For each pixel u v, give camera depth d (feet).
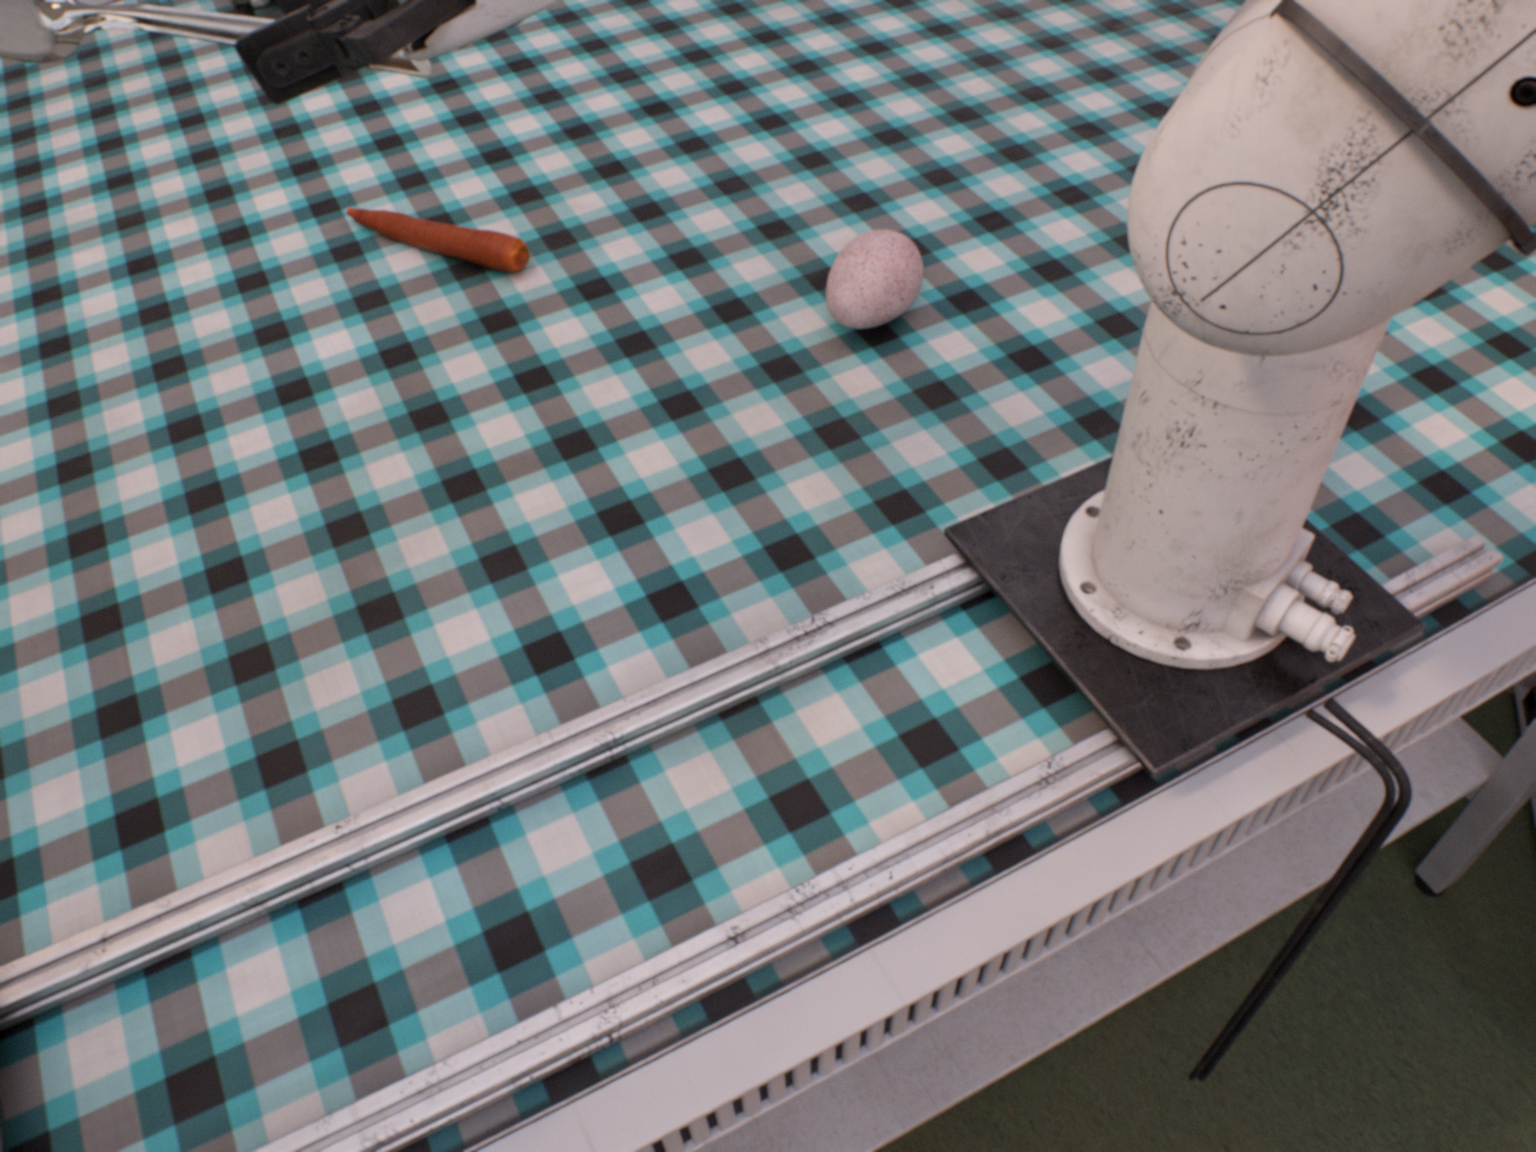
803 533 2.277
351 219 3.065
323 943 1.768
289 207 3.119
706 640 2.118
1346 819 3.930
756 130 3.274
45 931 1.792
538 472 2.415
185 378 2.664
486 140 3.301
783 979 1.710
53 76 3.733
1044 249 2.856
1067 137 3.196
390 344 2.711
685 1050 1.657
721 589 2.194
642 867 1.834
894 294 2.560
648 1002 1.627
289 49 1.658
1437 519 2.241
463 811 1.858
